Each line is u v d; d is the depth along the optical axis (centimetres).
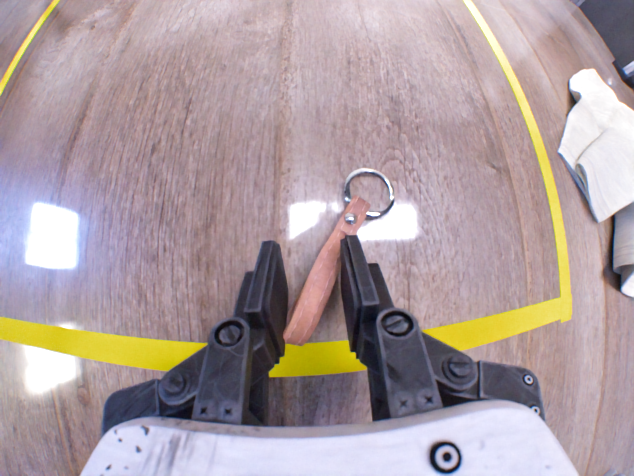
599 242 15.2
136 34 13.9
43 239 10.9
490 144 14.8
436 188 13.7
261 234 12.4
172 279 11.6
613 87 22.2
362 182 13.3
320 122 13.6
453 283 12.9
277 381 11.3
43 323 10.1
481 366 5.2
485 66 16.6
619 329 14.1
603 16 36.3
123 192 11.9
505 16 19.6
